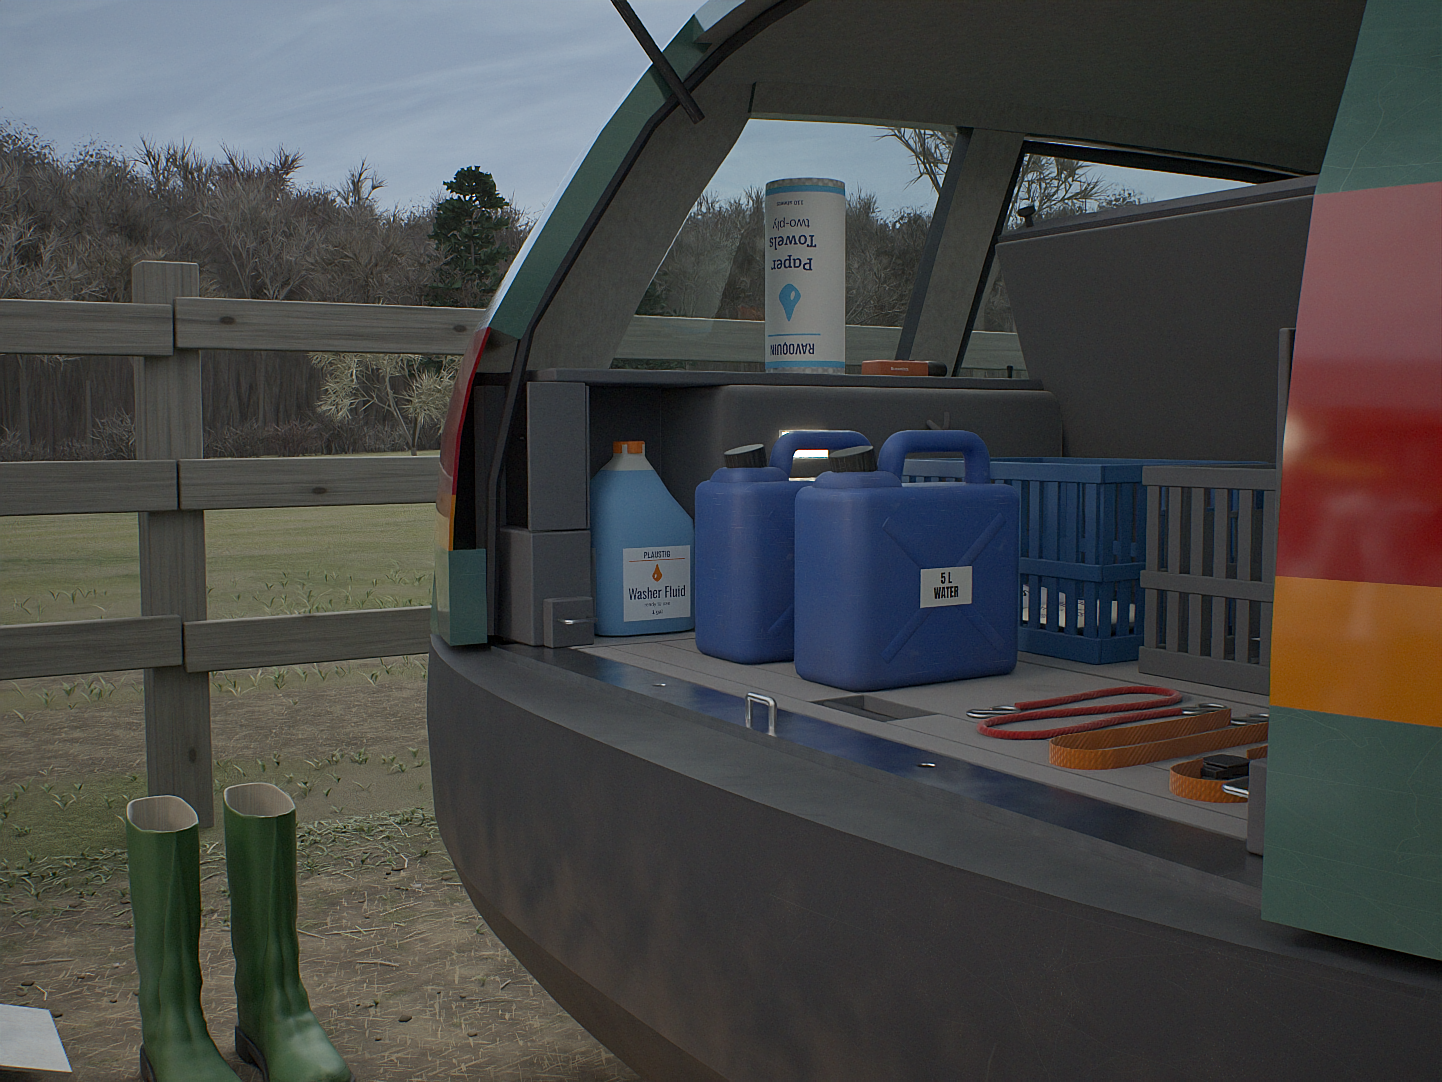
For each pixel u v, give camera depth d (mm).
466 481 2016
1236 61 2190
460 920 2564
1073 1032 859
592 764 1327
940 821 1042
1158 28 1998
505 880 1513
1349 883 754
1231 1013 787
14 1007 1993
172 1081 1803
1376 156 785
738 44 1835
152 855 1855
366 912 2615
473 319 3395
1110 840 948
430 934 2501
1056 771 1142
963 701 1440
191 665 3105
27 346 2894
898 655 1498
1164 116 2475
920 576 1507
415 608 3368
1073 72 2199
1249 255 1836
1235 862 896
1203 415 2002
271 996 1934
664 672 1619
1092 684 1533
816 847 1040
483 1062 1988
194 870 1887
